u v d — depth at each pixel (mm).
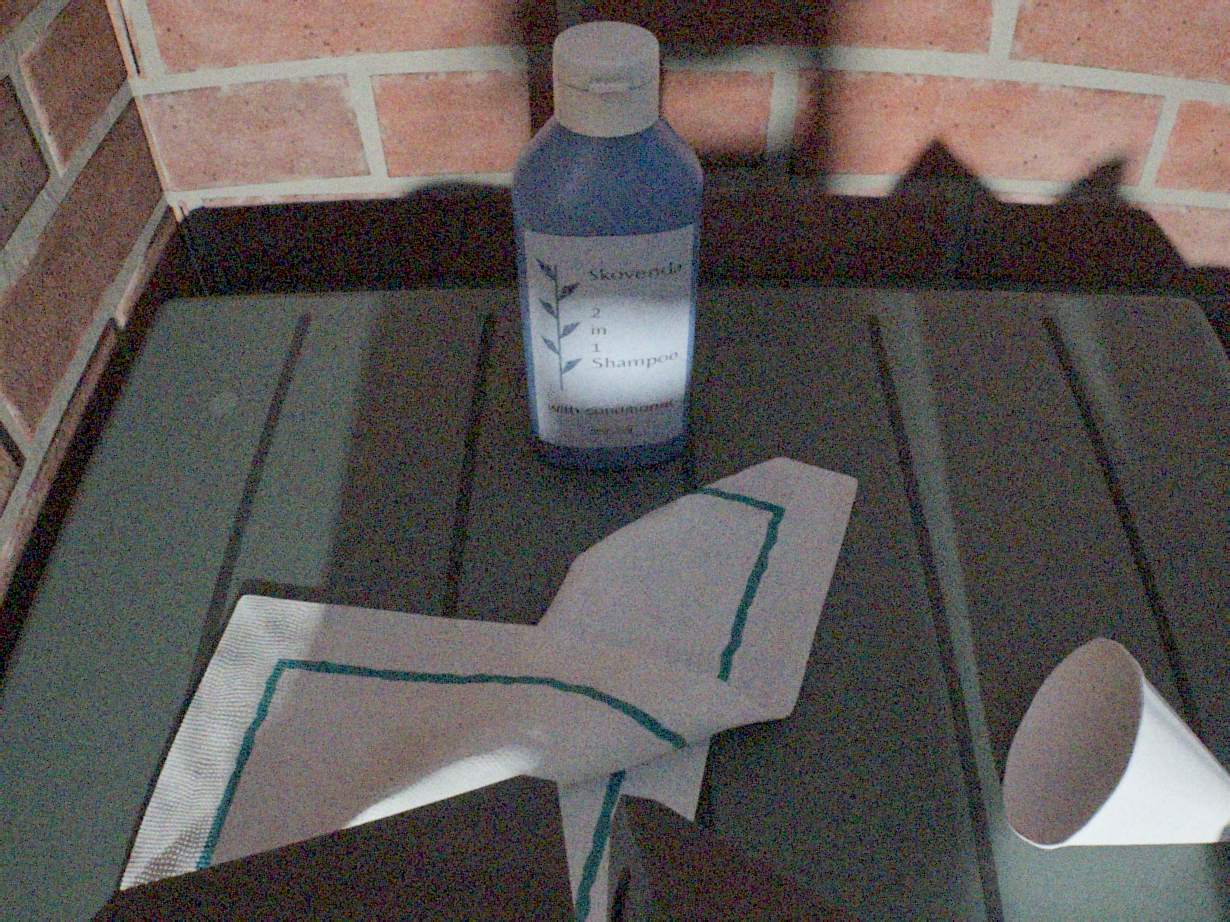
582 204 325
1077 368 462
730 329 478
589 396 387
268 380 456
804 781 330
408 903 71
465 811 93
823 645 365
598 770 311
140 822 316
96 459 426
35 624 367
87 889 299
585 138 313
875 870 309
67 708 343
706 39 506
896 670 358
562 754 304
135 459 424
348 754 334
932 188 574
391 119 537
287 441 431
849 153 554
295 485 415
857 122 539
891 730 342
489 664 346
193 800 321
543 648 345
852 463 423
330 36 500
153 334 480
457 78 520
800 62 517
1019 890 302
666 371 383
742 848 315
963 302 493
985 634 367
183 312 490
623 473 419
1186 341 476
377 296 495
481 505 408
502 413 442
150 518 403
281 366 462
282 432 435
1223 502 408
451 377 457
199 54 502
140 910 58
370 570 387
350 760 332
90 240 478
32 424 428
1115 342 475
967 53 509
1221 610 371
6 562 404
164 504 408
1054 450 428
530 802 100
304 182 568
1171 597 376
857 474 419
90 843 309
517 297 493
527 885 79
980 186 572
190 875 65
